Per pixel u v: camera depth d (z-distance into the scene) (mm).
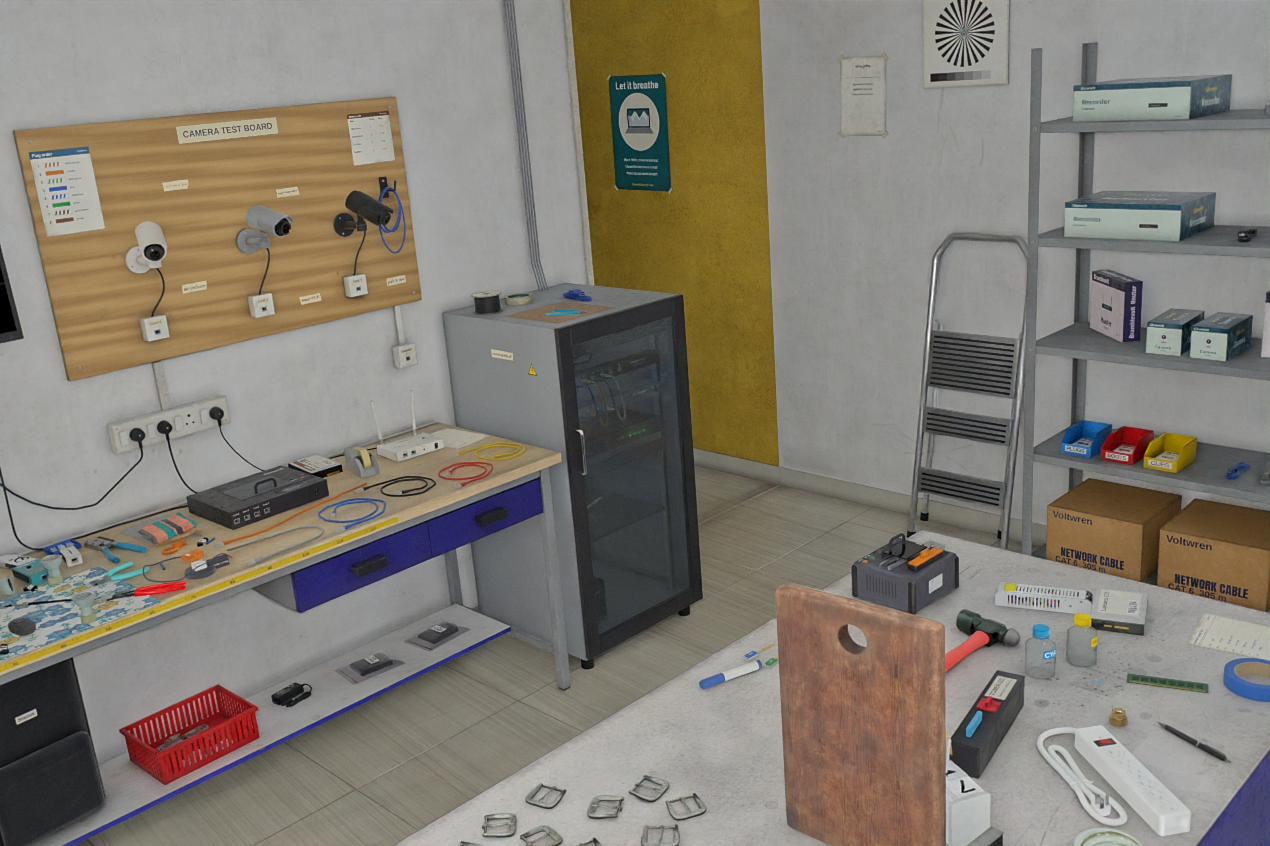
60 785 2937
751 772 1969
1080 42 3981
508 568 4043
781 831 1814
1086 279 4174
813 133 4821
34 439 3071
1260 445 3909
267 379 3519
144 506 3308
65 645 2586
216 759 3259
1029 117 4171
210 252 3316
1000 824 1789
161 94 3172
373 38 3602
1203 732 1979
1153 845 1717
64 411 3115
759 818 1849
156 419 3260
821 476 5253
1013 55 4154
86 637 2617
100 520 3226
